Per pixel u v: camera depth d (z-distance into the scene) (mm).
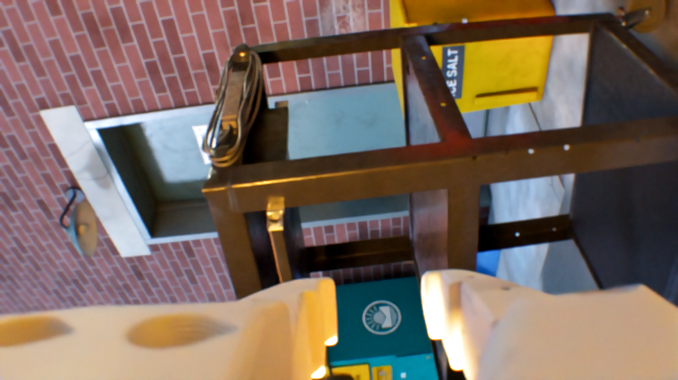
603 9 1741
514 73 2336
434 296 102
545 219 1750
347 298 3947
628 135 942
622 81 1290
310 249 1765
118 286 4010
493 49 2238
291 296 91
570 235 1734
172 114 2913
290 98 2900
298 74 2812
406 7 2191
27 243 3600
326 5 2548
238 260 1031
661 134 936
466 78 2331
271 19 2579
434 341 1459
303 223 3613
